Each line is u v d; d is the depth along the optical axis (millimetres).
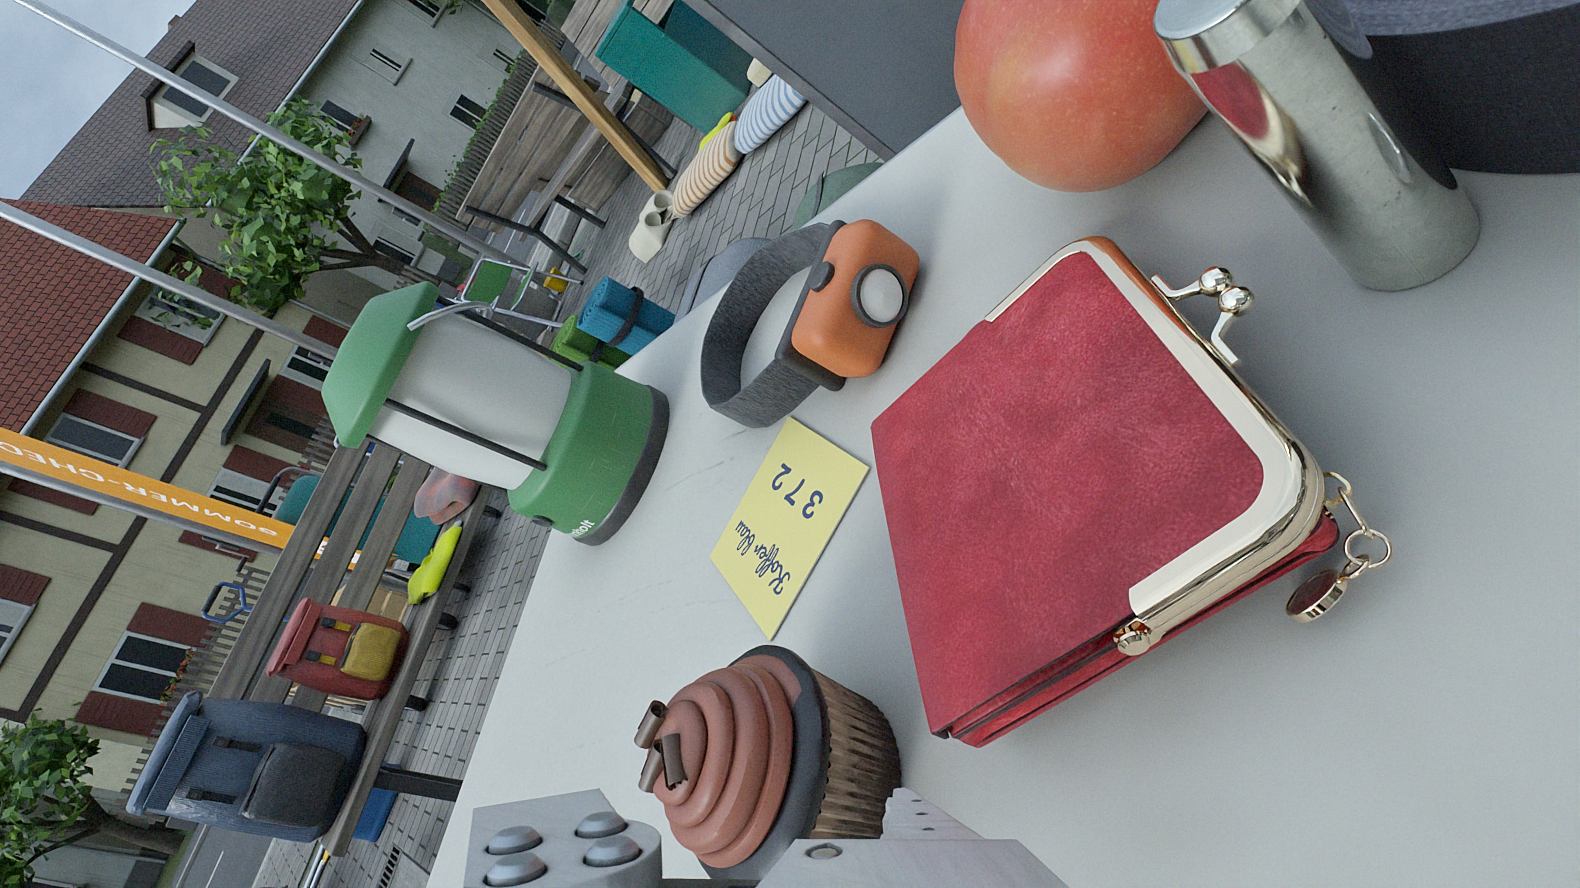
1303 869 129
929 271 306
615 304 2012
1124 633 146
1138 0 179
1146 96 190
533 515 458
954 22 806
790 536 302
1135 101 190
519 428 429
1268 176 144
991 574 177
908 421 239
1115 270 196
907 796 139
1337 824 128
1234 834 139
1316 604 135
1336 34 119
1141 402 167
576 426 436
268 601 2220
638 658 367
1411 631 131
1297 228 182
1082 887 156
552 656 462
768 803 182
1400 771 124
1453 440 138
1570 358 129
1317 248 176
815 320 288
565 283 5293
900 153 376
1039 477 180
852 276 289
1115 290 193
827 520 286
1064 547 164
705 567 351
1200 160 216
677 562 377
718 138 3180
